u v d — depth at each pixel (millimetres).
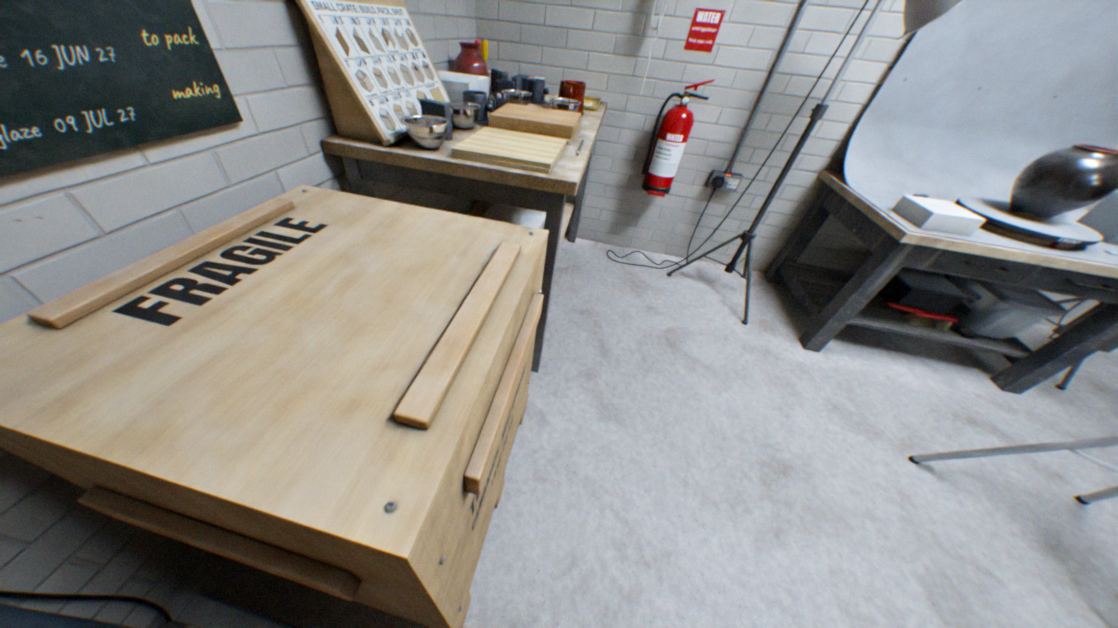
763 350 1533
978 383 1484
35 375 380
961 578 915
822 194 1662
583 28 1531
